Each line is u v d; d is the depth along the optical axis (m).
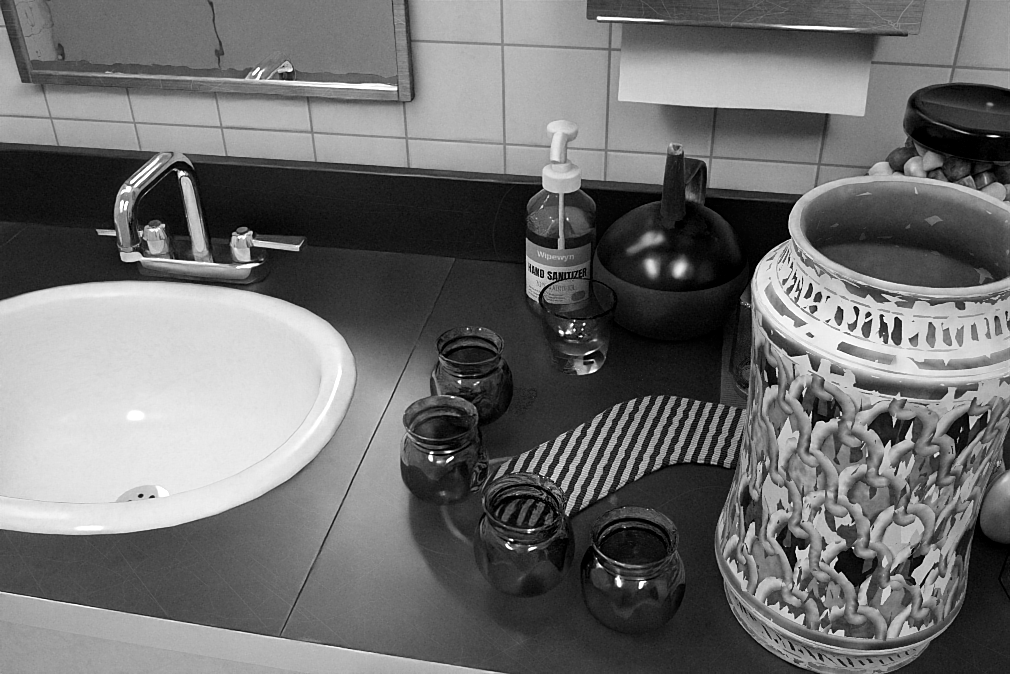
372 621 0.728
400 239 1.154
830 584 0.628
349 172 1.119
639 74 0.955
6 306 1.076
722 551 0.704
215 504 0.822
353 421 0.916
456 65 1.050
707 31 0.926
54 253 1.187
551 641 0.710
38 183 1.212
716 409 0.909
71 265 1.162
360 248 1.172
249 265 1.105
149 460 1.105
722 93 0.942
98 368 1.131
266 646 0.726
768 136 1.025
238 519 0.816
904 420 0.545
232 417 1.128
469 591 0.749
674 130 1.041
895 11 0.834
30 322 1.087
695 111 1.026
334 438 0.897
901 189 0.619
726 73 0.935
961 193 0.604
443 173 1.106
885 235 0.648
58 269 1.156
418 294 1.092
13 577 0.769
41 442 1.112
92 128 1.181
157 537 0.802
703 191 1.011
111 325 1.111
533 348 1.004
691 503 0.820
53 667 0.803
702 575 0.756
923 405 0.536
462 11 1.017
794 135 1.019
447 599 0.743
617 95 1.033
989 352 0.532
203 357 1.116
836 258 0.666
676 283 0.933
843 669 0.672
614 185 1.072
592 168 1.083
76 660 0.790
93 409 1.141
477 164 1.108
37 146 1.198
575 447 0.875
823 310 0.554
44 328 1.096
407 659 0.701
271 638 0.719
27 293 1.099
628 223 0.973
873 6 0.835
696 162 0.964
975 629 0.707
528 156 1.090
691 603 0.735
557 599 0.741
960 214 0.608
